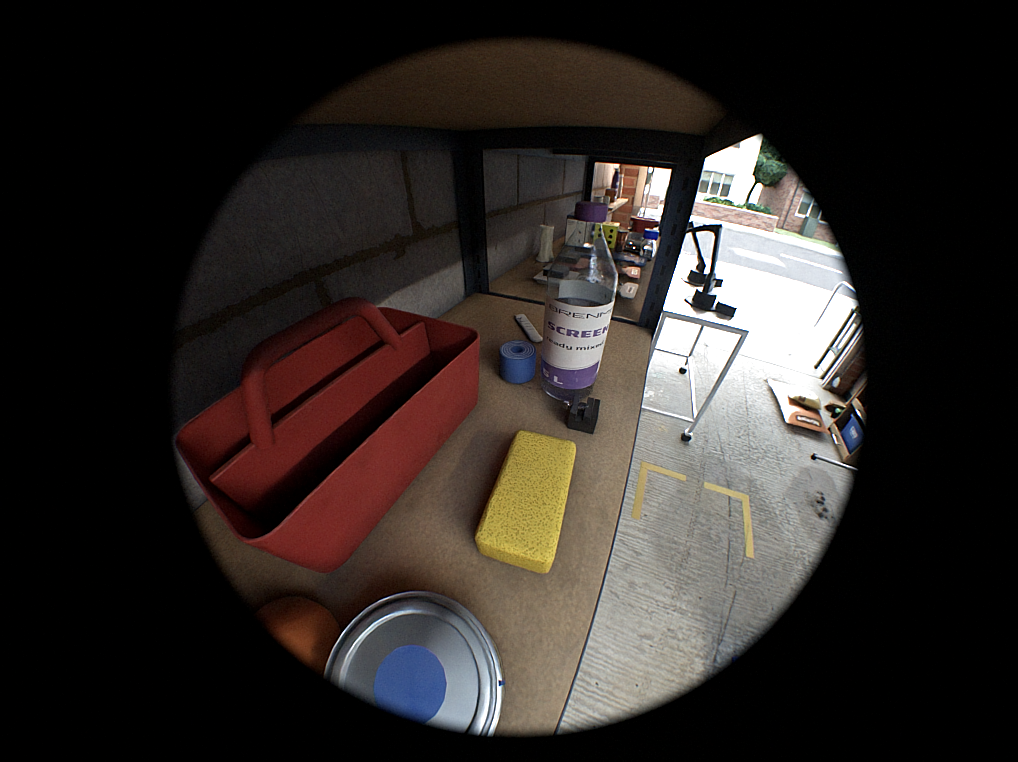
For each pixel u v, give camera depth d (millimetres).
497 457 334
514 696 167
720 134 231
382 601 179
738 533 1385
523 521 231
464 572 237
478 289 710
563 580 232
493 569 240
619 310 642
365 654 153
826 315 3783
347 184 340
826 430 1845
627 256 940
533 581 232
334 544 212
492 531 225
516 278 795
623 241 950
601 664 989
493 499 247
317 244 334
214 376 263
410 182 435
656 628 1080
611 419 381
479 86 197
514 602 219
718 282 1766
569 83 186
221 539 237
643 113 267
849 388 2184
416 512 280
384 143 355
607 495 296
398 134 368
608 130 399
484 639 166
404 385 374
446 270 600
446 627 171
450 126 410
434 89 198
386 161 379
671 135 366
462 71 159
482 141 487
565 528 269
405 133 378
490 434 361
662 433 1964
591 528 269
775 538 1337
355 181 349
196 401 250
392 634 165
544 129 435
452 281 631
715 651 977
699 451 1834
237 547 234
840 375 2189
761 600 1109
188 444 217
